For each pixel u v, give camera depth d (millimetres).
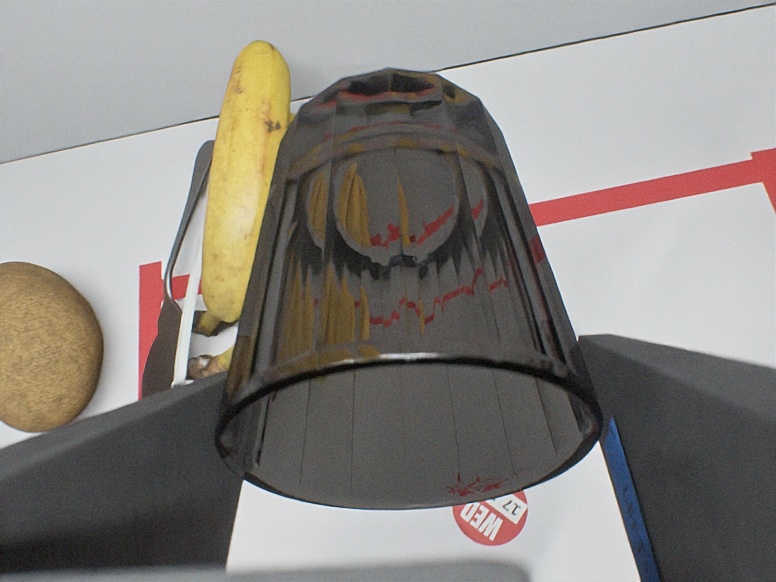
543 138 356
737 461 57
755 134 335
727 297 305
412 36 356
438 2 334
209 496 108
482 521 286
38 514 65
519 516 285
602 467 287
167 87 370
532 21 355
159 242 373
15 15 307
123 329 355
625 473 98
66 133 399
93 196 395
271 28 337
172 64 353
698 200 326
